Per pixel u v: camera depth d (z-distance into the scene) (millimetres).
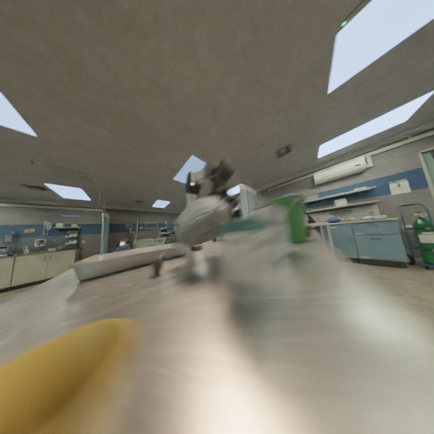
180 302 122
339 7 797
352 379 51
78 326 101
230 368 59
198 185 660
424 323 902
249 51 960
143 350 73
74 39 817
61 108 1218
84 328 58
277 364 59
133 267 289
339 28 881
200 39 875
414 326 885
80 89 1086
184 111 1379
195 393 51
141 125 1495
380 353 59
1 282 2630
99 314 116
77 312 123
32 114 1243
